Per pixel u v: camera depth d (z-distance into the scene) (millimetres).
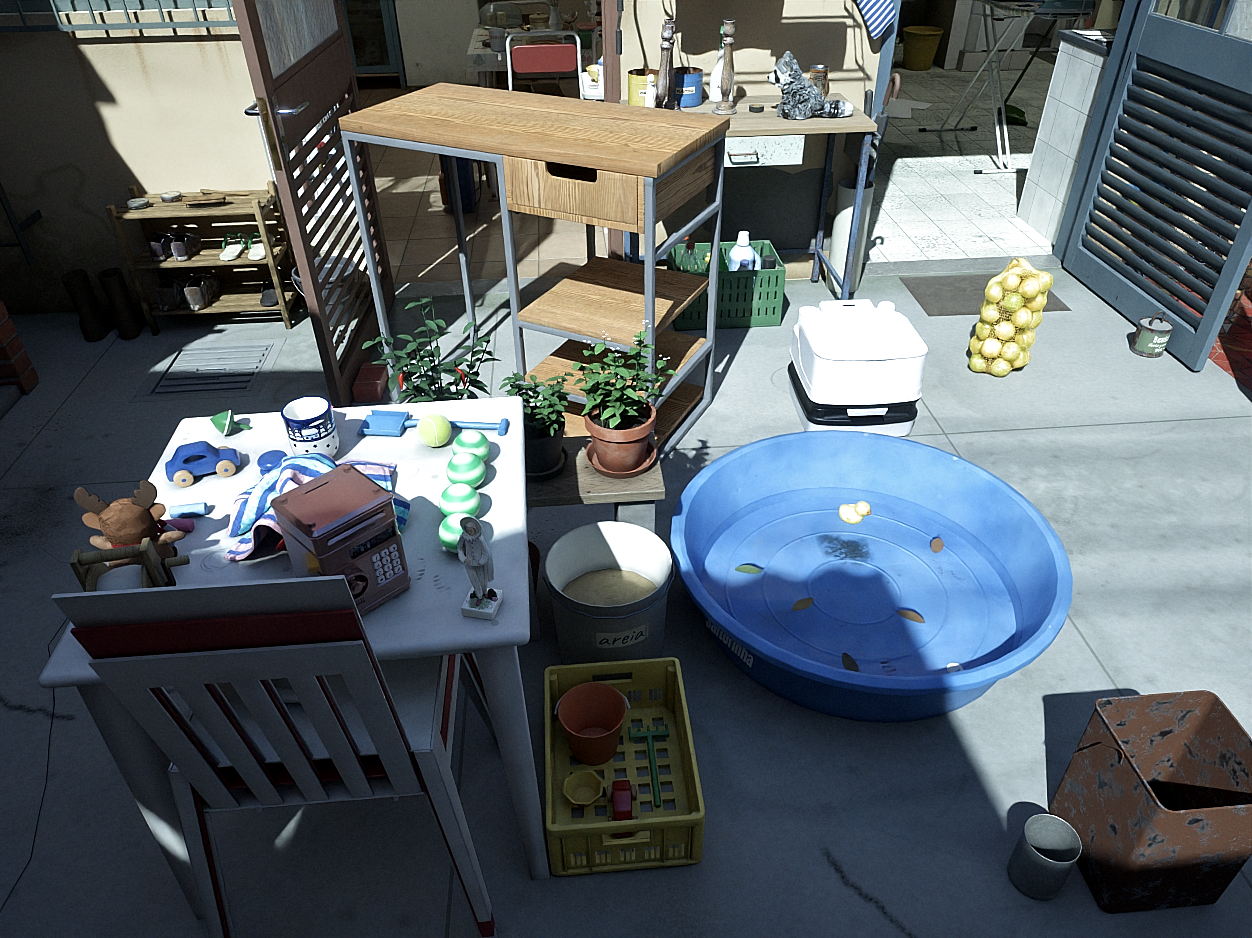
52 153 3413
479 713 1910
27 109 3315
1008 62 7334
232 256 3475
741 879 1721
